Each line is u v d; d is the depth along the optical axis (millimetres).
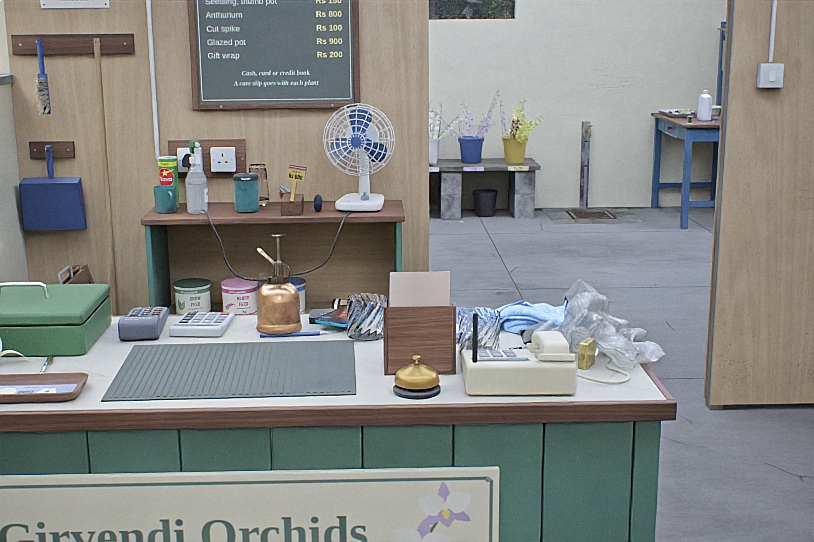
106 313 2317
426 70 3979
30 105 3972
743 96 4031
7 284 2224
